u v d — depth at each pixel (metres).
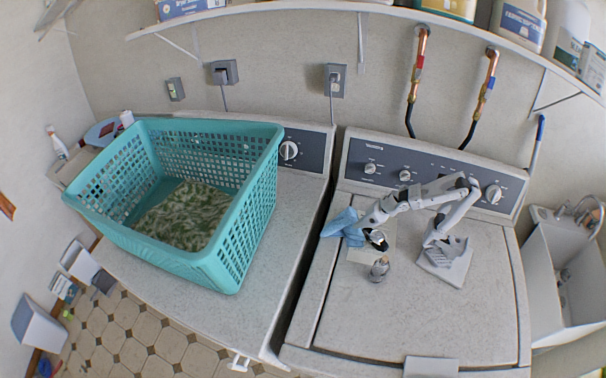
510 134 0.653
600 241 0.543
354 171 0.773
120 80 1.016
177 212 0.649
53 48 0.748
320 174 0.817
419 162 0.691
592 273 0.532
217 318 0.485
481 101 0.594
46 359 0.704
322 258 0.606
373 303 0.512
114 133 0.997
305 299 0.527
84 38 0.827
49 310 0.960
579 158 0.537
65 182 0.785
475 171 0.640
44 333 0.723
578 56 0.250
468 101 0.650
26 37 0.477
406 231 0.656
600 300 0.407
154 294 0.512
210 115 0.832
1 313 0.453
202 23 0.715
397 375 0.384
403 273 0.563
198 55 0.818
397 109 0.770
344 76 0.707
